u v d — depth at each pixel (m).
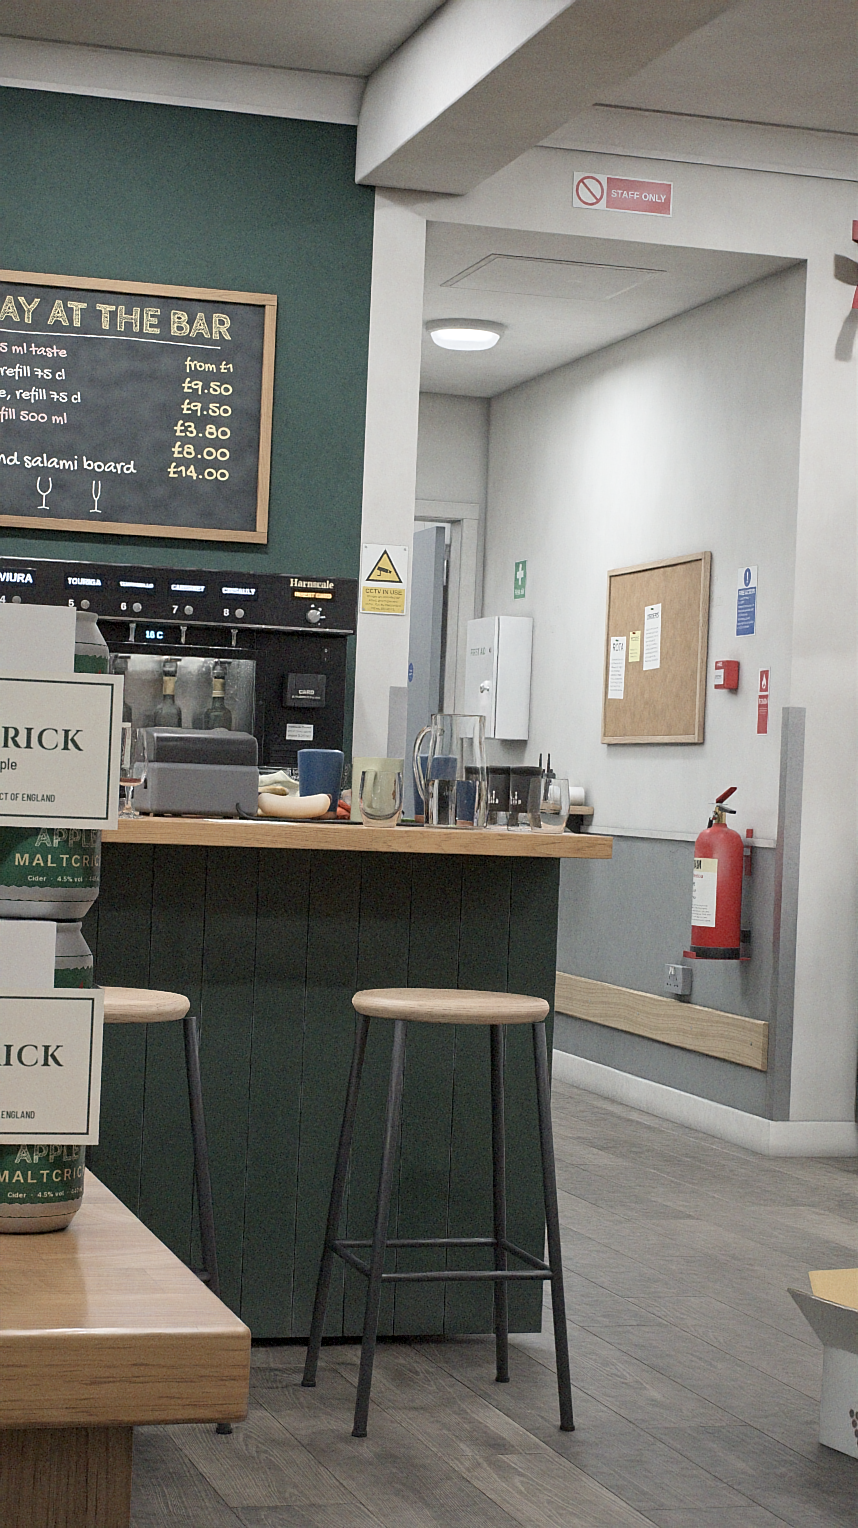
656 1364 4.789
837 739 7.726
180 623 6.762
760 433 7.976
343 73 7.198
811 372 7.698
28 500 7.070
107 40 6.969
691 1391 4.587
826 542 7.713
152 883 4.723
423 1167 4.860
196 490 7.194
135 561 7.159
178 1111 4.735
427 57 6.642
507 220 7.443
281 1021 4.786
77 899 1.288
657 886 8.647
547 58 5.992
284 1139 4.789
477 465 10.662
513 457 10.339
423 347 9.514
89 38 6.957
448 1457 4.062
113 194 7.138
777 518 7.826
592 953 9.224
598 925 9.176
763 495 7.934
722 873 7.821
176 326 7.177
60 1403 1.064
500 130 6.663
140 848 4.714
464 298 8.531
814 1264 5.895
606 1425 4.310
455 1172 4.877
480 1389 4.532
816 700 7.707
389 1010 4.265
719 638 8.222
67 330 7.096
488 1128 4.894
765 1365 4.818
